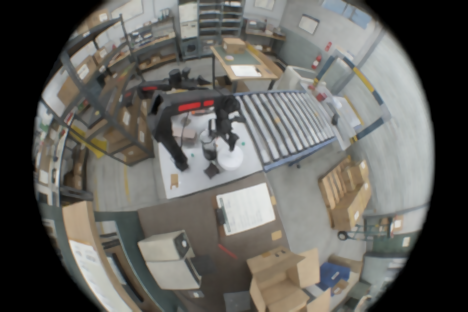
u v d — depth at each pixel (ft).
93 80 0.930
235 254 1.615
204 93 1.055
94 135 1.840
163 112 0.750
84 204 0.270
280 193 4.967
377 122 1.609
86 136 1.656
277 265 1.121
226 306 1.077
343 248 3.963
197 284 0.950
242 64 3.525
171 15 3.720
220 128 1.637
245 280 1.412
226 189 2.001
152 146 4.777
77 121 4.523
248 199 1.969
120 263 0.953
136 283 0.849
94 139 3.527
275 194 4.930
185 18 3.865
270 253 1.563
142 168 4.570
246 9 4.849
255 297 0.778
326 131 2.871
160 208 1.729
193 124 2.361
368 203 4.406
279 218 1.912
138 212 1.614
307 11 3.027
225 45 3.599
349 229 3.189
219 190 1.981
